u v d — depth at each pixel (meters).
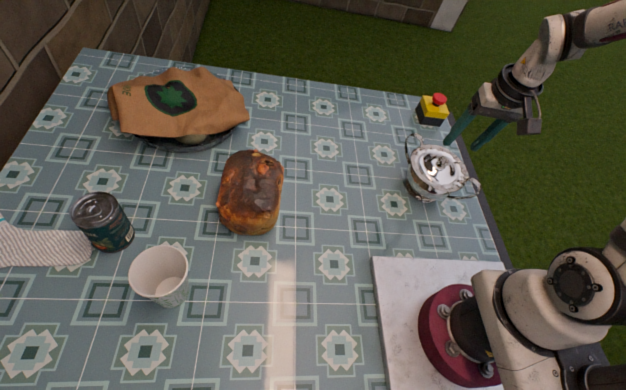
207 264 0.591
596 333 0.364
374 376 0.541
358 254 0.665
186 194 0.664
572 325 0.361
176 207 0.643
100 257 0.561
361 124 0.894
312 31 2.760
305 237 0.662
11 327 0.481
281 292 0.589
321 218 0.696
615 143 2.715
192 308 0.545
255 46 2.475
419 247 0.704
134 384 0.472
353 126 0.882
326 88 0.953
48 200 0.600
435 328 0.543
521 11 3.988
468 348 0.511
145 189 0.652
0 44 0.655
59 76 0.846
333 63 2.554
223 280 0.581
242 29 2.569
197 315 0.540
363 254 0.667
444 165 0.710
